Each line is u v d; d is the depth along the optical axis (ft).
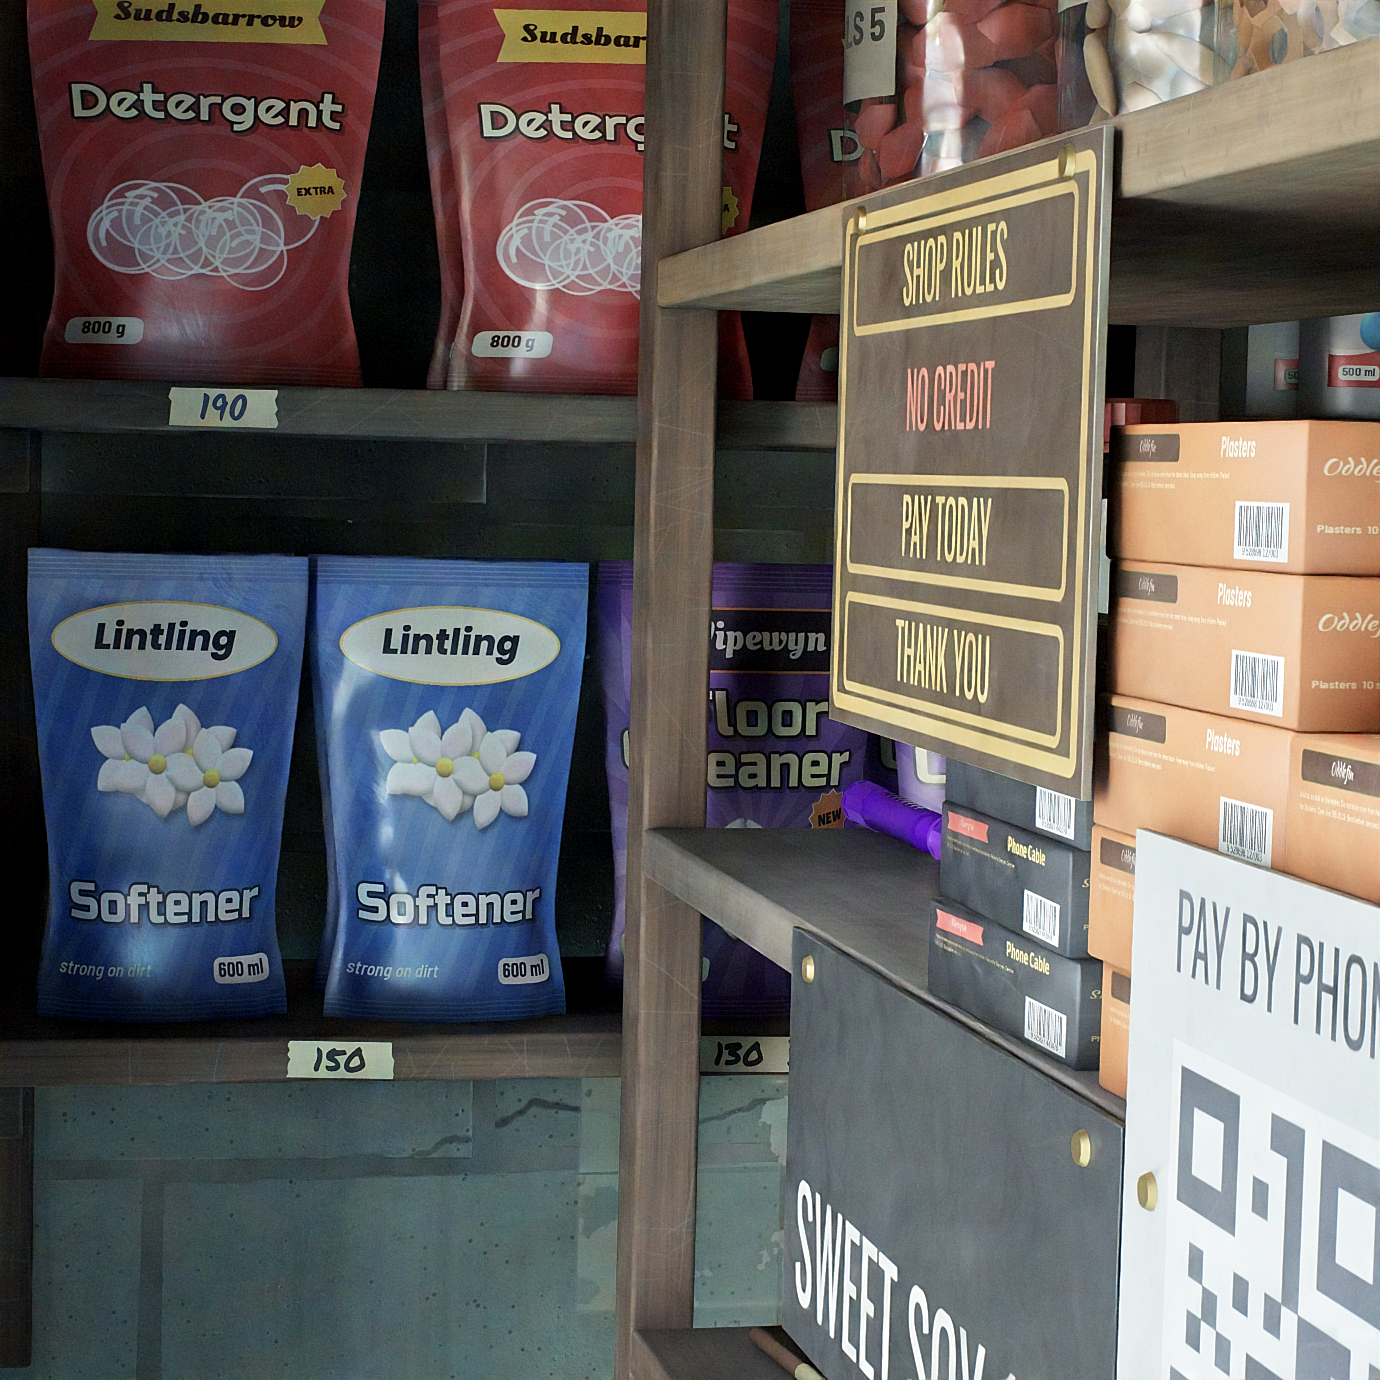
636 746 4.652
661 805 4.602
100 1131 5.510
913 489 3.149
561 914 5.658
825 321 5.094
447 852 4.848
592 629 5.629
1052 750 2.714
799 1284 3.573
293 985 5.180
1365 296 3.853
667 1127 4.639
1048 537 2.731
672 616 4.584
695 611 4.591
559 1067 4.806
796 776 4.962
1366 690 2.306
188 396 4.611
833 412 4.823
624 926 5.199
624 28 4.888
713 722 4.937
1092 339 2.624
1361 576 2.315
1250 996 2.271
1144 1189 2.461
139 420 4.600
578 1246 5.710
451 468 5.555
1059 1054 2.807
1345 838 2.181
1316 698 2.298
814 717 4.982
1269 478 2.353
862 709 3.331
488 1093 5.659
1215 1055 2.336
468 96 4.842
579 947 5.670
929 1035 3.073
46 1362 5.521
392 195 5.495
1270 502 2.351
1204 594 2.463
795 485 5.691
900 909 3.789
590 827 5.654
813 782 4.975
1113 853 2.641
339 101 4.778
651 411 4.567
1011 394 2.838
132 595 4.819
